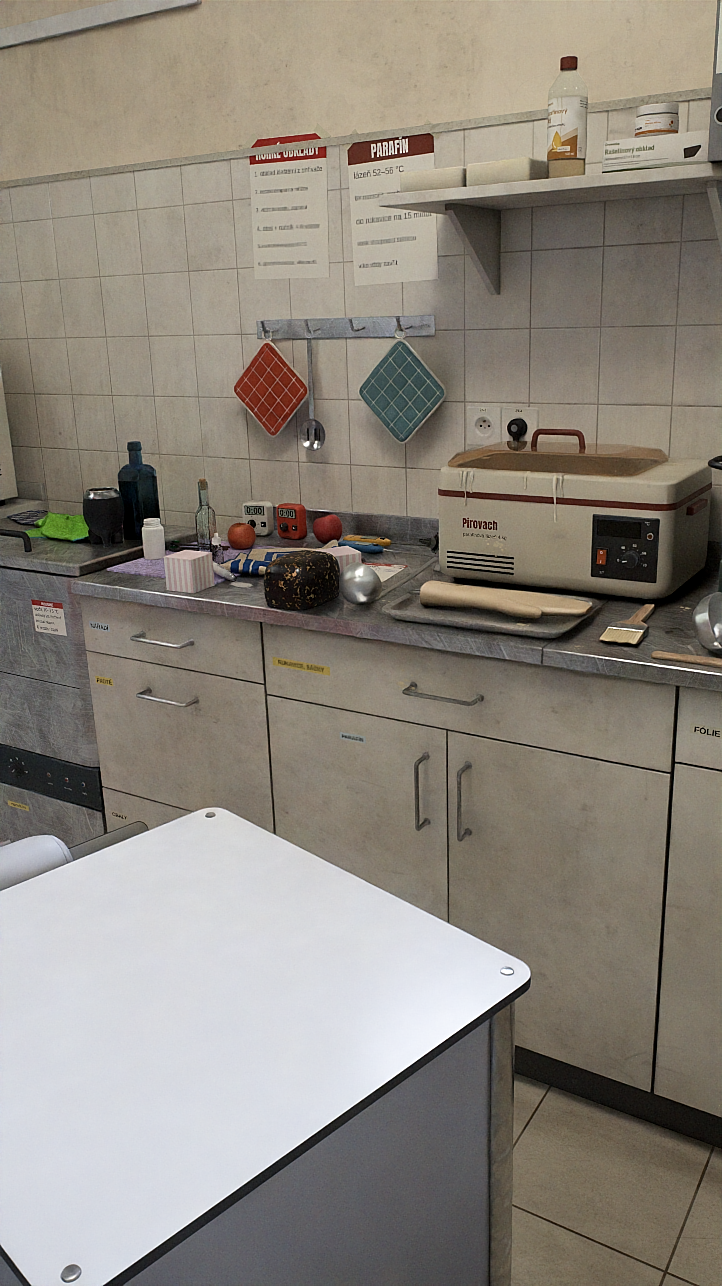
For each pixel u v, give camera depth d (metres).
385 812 1.930
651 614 1.806
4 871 1.018
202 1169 0.668
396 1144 0.788
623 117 1.945
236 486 2.663
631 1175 1.753
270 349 2.436
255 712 2.031
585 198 1.930
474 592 1.826
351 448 2.453
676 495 1.793
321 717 1.947
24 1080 0.751
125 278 2.666
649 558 1.820
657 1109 1.847
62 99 2.613
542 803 1.748
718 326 1.959
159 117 2.478
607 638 1.653
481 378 2.235
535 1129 1.858
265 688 2.005
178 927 0.934
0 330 2.951
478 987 0.838
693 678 1.532
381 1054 0.766
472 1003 0.819
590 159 1.996
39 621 2.371
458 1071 0.827
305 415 2.495
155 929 0.932
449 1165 0.845
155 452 2.774
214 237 2.491
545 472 1.913
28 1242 0.619
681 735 1.586
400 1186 0.803
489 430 2.258
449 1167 0.846
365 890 0.984
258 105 2.333
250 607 1.939
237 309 2.513
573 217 2.043
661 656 1.574
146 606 2.107
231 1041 0.785
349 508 2.502
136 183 2.566
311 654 1.918
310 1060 0.762
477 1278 0.913
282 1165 0.677
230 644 2.016
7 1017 0.820
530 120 2.035
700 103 1.872
